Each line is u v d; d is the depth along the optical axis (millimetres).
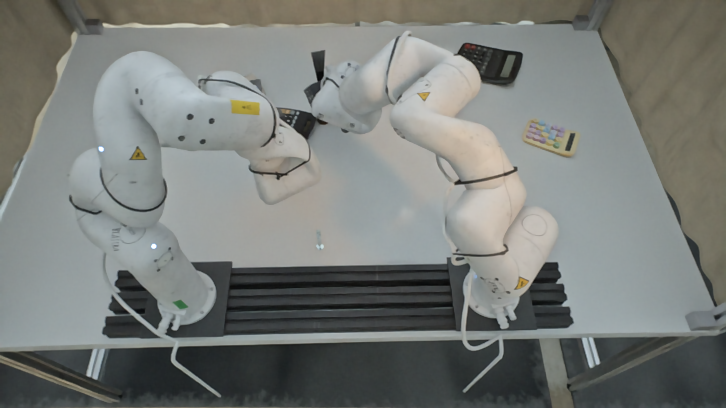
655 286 1151
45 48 1463
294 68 1524
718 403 1766
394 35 1610
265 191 964
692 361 1843
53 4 1497
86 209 814
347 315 1065
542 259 814
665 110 1306
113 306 1072
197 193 1276
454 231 776
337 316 1064
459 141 734
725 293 1104
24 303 1116
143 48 1564
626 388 1789
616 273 1168
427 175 1314
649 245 1208
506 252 773
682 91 1241
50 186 1284
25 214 1239
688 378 1810
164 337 1012
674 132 1280
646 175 1320
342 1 1560
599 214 1254
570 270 1171
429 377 1801
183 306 998
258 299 1083
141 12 1580
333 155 1346
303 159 916
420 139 751
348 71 1072
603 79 1509
